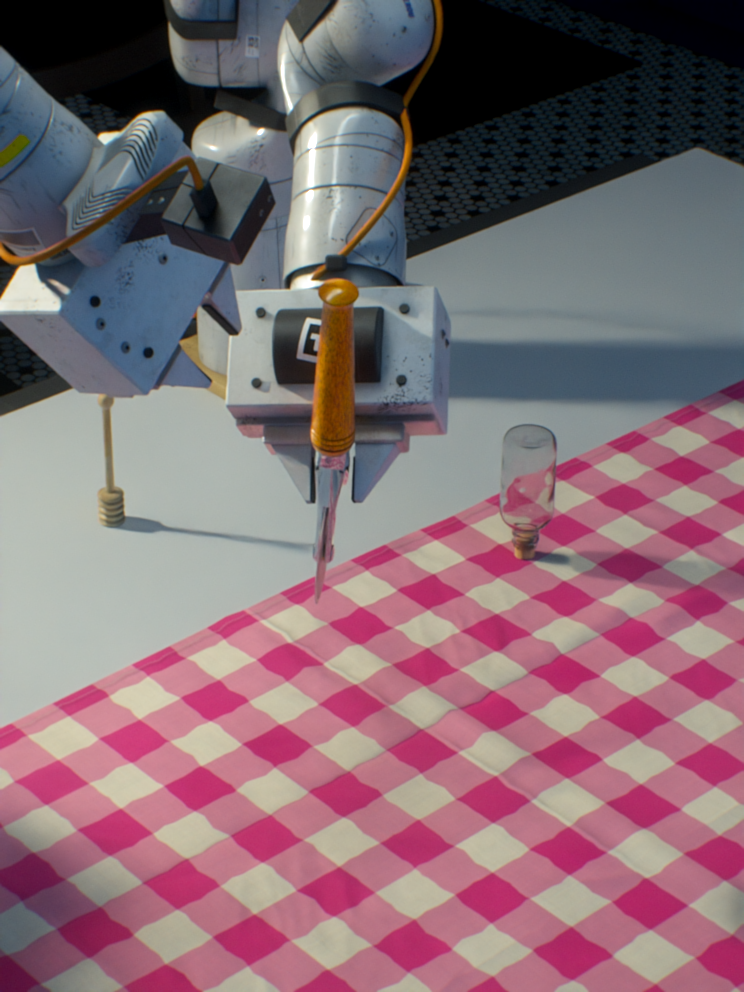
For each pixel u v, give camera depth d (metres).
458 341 2.164
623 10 5.085
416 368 1.497
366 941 1.501
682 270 2.286
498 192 4.393
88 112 4.687
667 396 2.083
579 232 2.354
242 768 1.645
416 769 1.645
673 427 2.037
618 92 4.793
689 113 4.707
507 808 1.611
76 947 1.492
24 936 1.502
